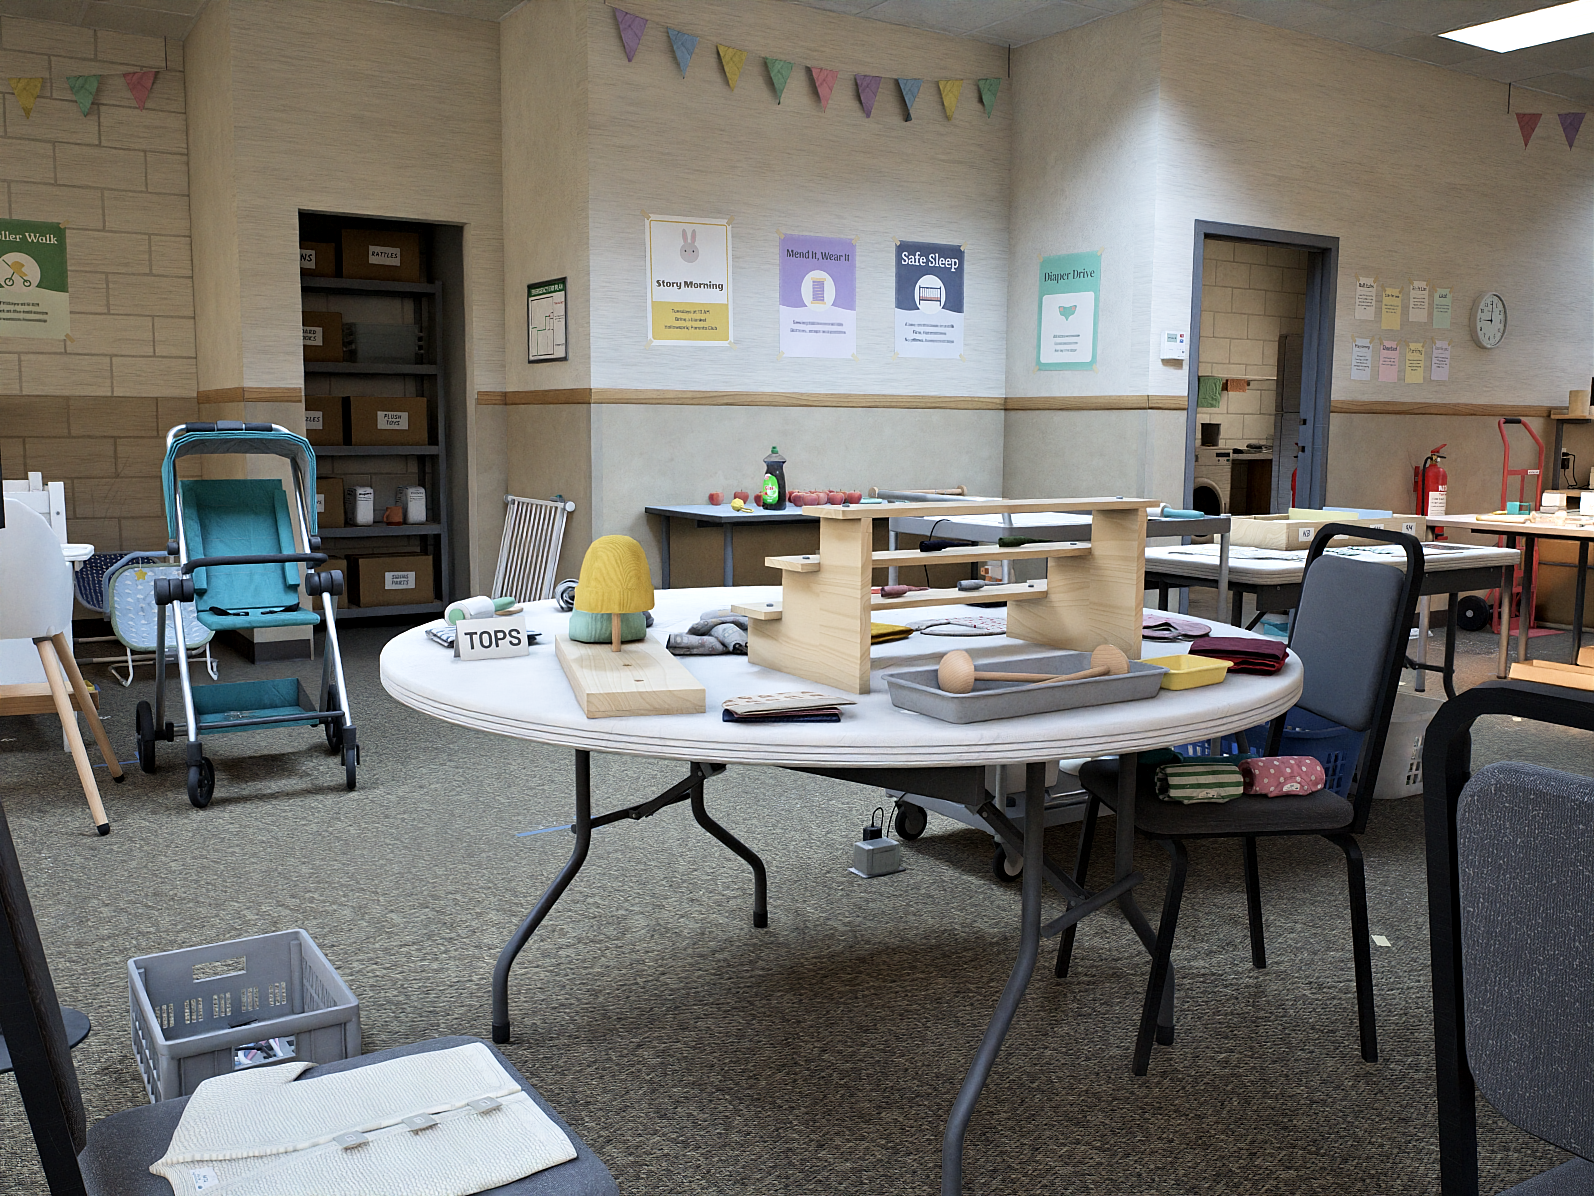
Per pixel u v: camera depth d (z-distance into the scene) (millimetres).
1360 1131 2185
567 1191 1167
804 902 3223
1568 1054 998
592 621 2083
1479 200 7543
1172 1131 2183
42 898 3199
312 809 3958
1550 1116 1023
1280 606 3726
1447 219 7407
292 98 6117
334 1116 1270
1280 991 2731
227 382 6459
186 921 3062
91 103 6743
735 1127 2186
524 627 2183
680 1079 2346
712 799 4102
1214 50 6332
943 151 6800
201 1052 2105
